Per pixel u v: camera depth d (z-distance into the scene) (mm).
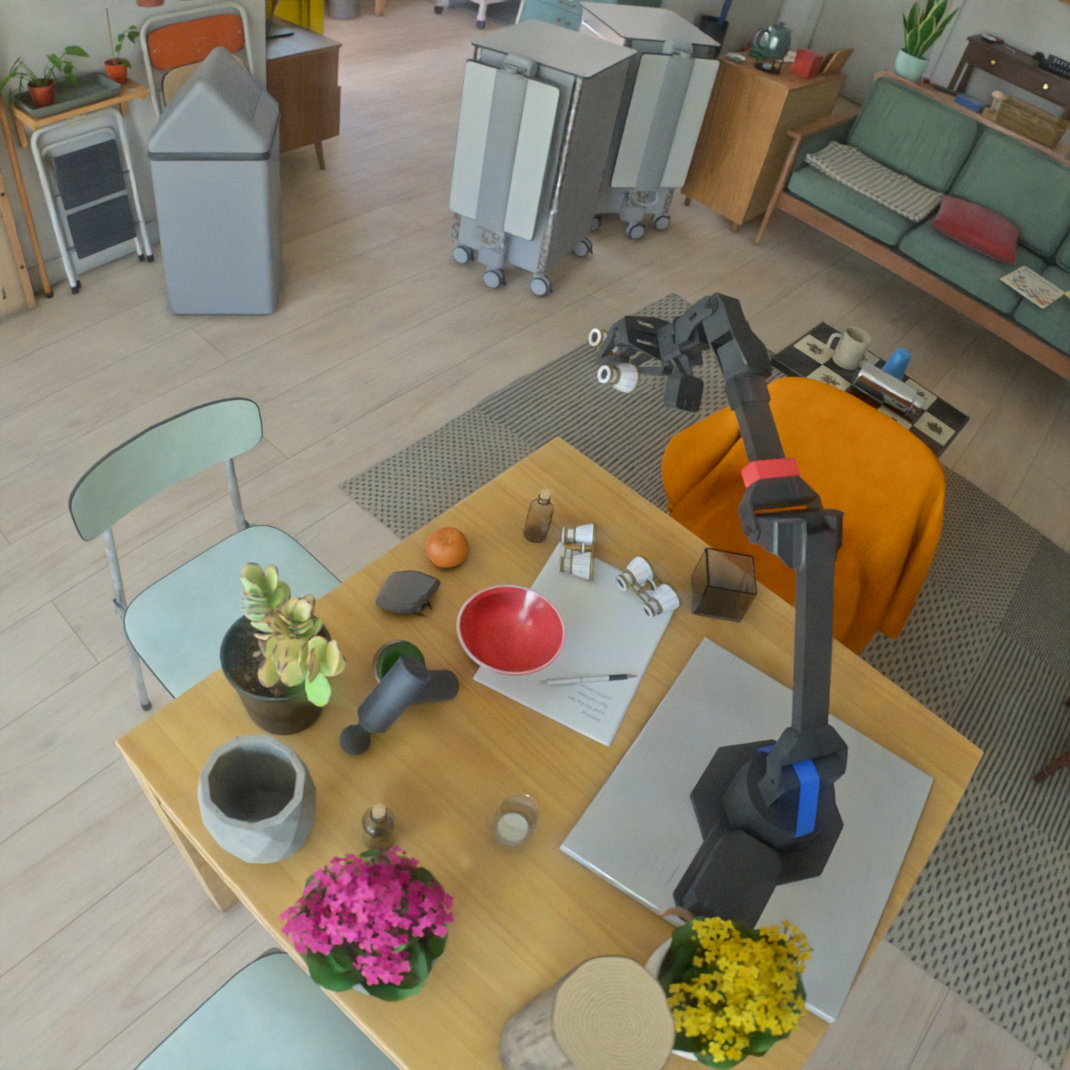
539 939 940
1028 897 1808
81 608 1965
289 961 1137
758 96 3251
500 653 1178
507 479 1419
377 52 4678
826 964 942
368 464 2425
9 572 1994
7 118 2282
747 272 3495
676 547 1376
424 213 3412
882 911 995
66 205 2556
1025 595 2480
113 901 1536
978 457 2918
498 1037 859
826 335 2529
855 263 3746
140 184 2818
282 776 948
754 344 1035
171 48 2523
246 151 2322
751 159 3440
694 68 2912
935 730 1211
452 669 1166
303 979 1123
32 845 1574
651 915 977
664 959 908
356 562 2192
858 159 3500
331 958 757
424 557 1286
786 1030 741
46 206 2578
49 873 1545
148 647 1421
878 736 1191
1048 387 3351
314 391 2595
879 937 987
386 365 2725
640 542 1372
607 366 1187
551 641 1163
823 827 1056
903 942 1708
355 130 3881
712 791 1072
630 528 1388
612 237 3503
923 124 3353
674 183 3315
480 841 1011
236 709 1074
